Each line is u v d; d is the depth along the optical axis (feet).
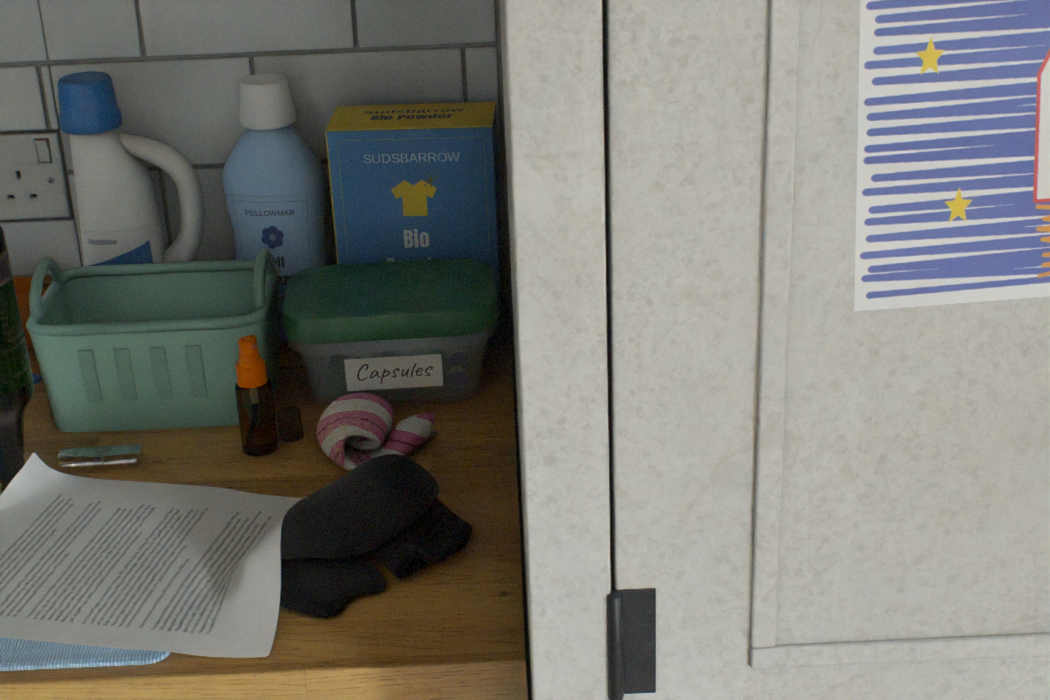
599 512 2.745
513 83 2.418
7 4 4.757
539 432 2.675
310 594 3.592
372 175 4.653
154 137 4.944
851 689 2.936
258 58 4.848
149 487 4.109
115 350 4.312
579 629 2.847
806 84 2.445
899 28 2.410
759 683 2.924
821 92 2.451
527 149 2.463
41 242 5.081
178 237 4.846
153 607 3.598
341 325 4.337
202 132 4.941
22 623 3.558
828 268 2.576
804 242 2.556
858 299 2.599
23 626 3.547
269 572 3.593
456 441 4.309
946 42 2.421
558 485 2.720
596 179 2.487
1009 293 2.602
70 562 3.787
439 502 3.857
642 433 2.696
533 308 2.578
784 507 2.766
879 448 2.721
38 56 4.826
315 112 4.924
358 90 4.898
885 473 2.742
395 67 4.871
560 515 2.745
